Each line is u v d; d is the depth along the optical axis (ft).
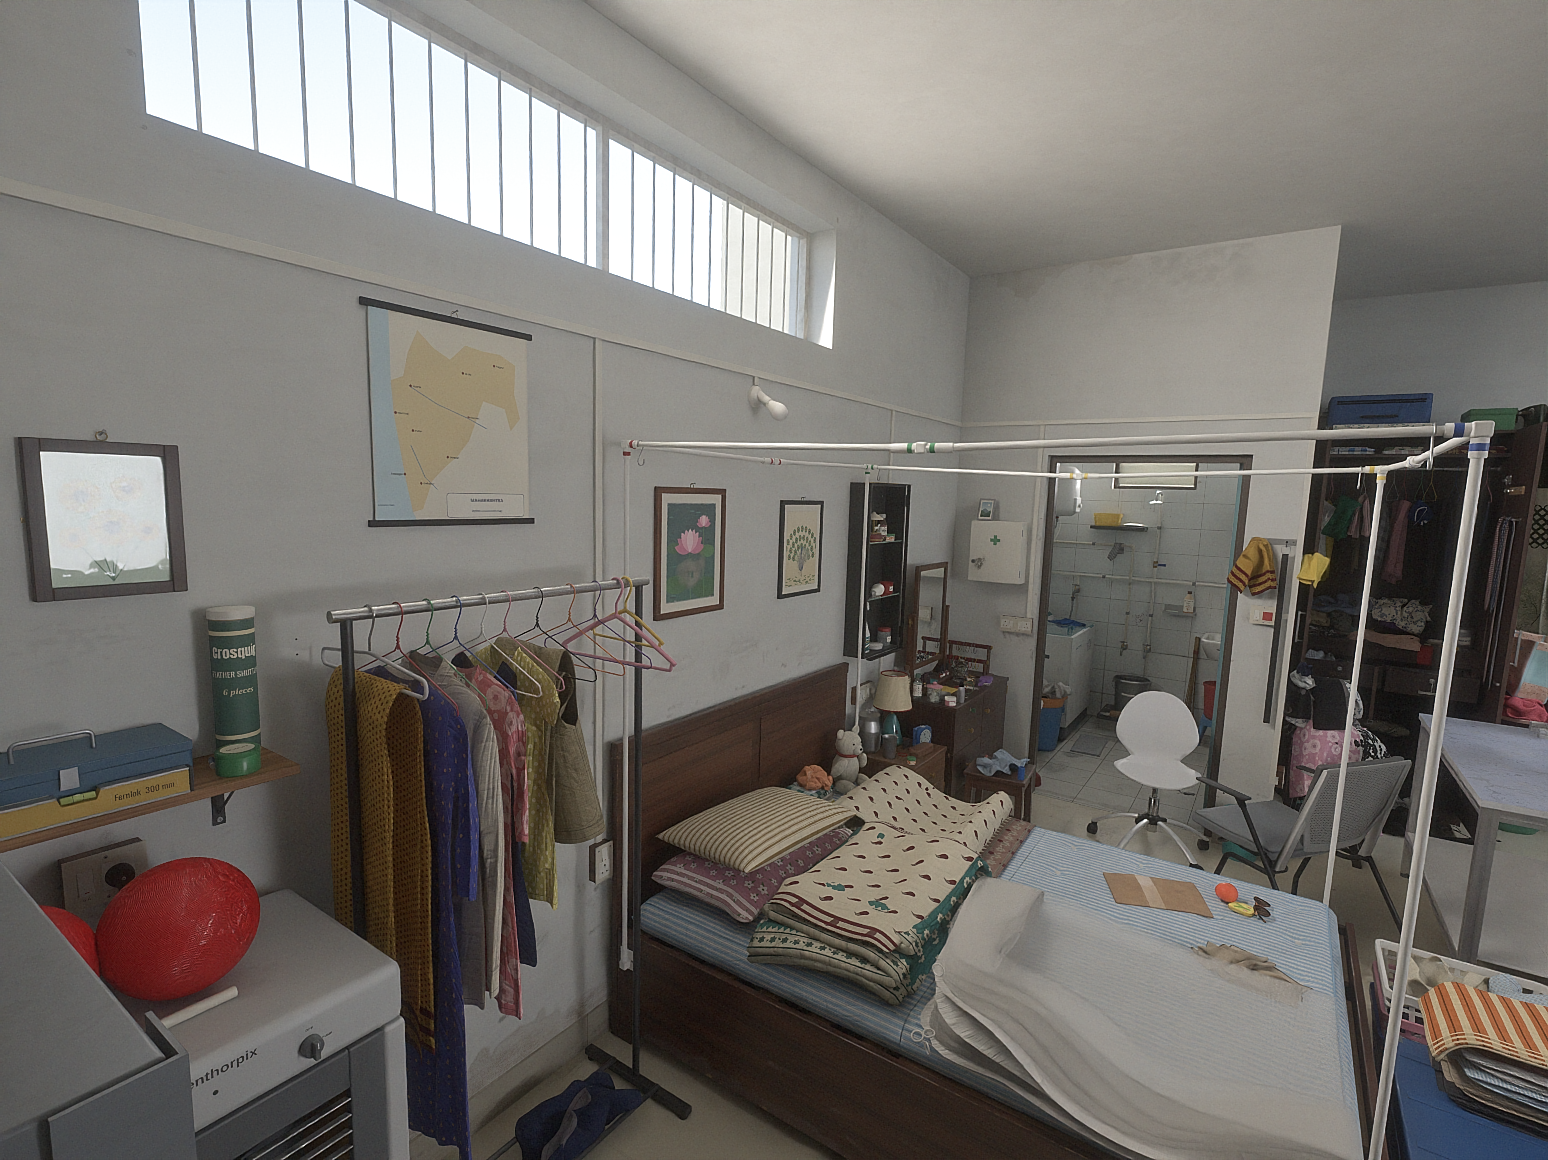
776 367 9.675
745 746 9.606
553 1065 7.598
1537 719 13.517
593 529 7.389
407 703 4.794
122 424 4.357
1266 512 12.356
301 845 5.403
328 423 5.280
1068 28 6.891
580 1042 7.883
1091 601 20.642
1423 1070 6.466
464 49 6.290
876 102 8.285
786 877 7.951
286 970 4.272
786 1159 6.698
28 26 3.894
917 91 8.036
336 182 5.174
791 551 10.324
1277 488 12.242
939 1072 6.106
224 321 4.718
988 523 14.557
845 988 6.673
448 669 5.051
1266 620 12.377
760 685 10.073
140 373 4.403
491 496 6.379
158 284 4.432
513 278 6.385
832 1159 6.711
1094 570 20.527
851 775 11.021
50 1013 0.891
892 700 12.183
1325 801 9.229
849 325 11.101
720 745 9.161
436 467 5.946
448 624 6.194
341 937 4.594
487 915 5.093
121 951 3.726
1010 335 14.421
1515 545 12.652
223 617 4.637
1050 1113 5.390
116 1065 0.816
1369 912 11.073
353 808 4.845
